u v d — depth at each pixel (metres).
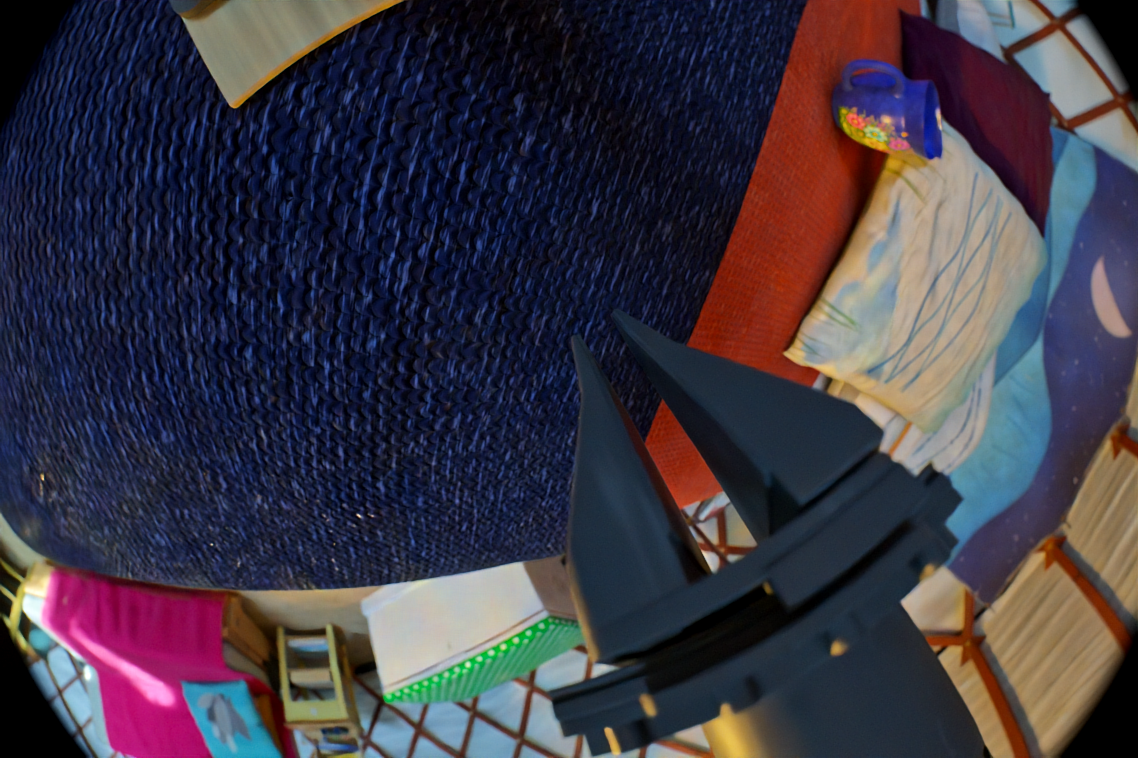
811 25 0.207
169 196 0.093
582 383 0.091
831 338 0.429
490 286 0.218
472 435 0.271
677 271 0.279
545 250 0.222
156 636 0.443
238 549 0.205
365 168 0.148
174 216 0.099
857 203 0.393
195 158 0.093
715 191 0.254
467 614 1.090
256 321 0.153
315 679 0.959
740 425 0.060
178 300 0.119
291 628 1.129
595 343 0.282
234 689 0.587
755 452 0.055
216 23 0.056
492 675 1.079
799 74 0.236
